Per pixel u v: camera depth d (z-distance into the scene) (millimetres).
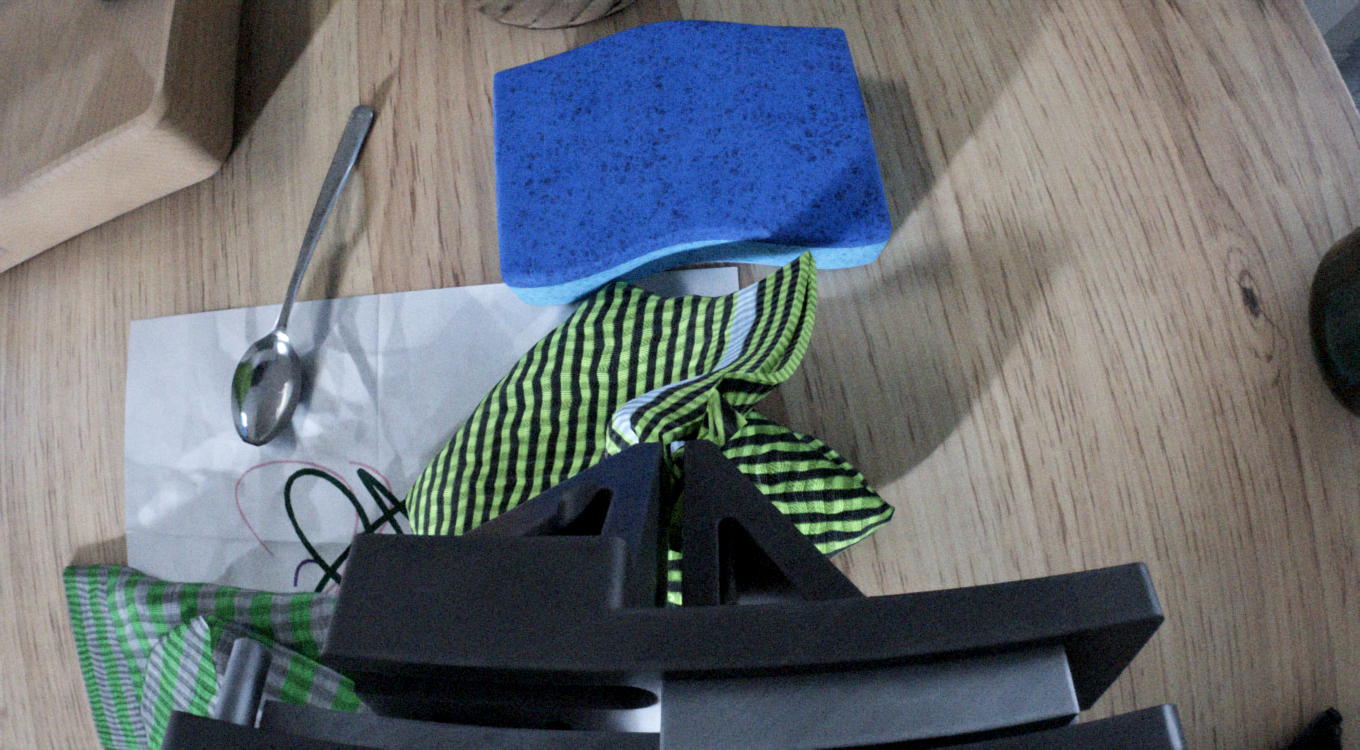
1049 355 215
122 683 200
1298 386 208
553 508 104
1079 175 225
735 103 204
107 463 220
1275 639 193
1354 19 843
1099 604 70
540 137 204
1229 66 231
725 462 123
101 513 217
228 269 231
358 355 223
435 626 74
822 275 222
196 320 228
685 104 204
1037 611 70
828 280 222
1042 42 235
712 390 137
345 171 232
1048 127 228
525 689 79
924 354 216
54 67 250
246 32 250
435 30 244
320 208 226
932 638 70
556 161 203
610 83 207
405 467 216
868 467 211
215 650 172
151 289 232
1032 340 216
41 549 215
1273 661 191
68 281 235
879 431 213
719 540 116
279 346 219
